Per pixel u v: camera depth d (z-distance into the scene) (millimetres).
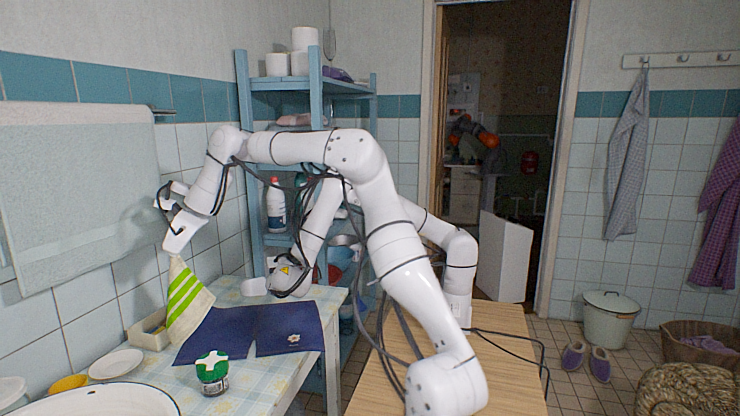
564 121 2234
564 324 2501
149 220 981
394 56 2387
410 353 1081
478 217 4676
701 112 2071
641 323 2432
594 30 2096
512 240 2630
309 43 1509
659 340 2320
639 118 2048
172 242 780
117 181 886
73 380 796
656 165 2188
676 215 2227
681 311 2355
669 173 2182
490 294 2847
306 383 1799
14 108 677
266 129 1723
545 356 2173
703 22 1971
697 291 2304
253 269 1683
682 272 2297
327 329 1237
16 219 688
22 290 702
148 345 968
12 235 682
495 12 4474
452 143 4692
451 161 4932
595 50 2118
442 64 2777
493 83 4673
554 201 2360
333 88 1837
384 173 717
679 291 2328
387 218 635
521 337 1146
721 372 1369
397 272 583
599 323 2206
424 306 579
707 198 2100
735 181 2021
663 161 2174
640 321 2430
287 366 908
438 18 2400
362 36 2404
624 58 2081
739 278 2230
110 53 945
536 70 4523
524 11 4400
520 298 2778
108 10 933
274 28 1741
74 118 775
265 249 1779
